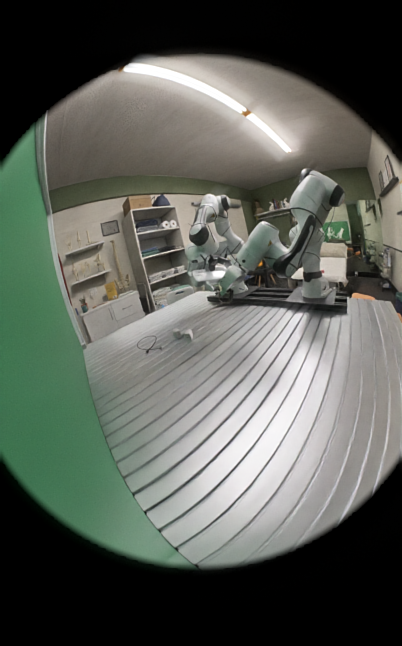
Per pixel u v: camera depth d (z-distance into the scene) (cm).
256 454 26.6
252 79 49.3
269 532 9.4
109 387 59.6
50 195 143.7
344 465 14.8
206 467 27.2
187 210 322.4
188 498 19.8
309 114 84.2
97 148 119.9
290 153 211.7
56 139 63.4
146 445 33.7
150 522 13.8
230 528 12.3
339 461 16.2
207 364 62.7
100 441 29.8
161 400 49.7
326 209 54.5
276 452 26.1
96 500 9.3
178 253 282.2
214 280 73.9
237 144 193.2
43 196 54.7
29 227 29.3
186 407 44.8
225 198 91.0
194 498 19.7
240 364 59.0
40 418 11.5
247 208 460.8
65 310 87.5
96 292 226.2
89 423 31.1
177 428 38.1
